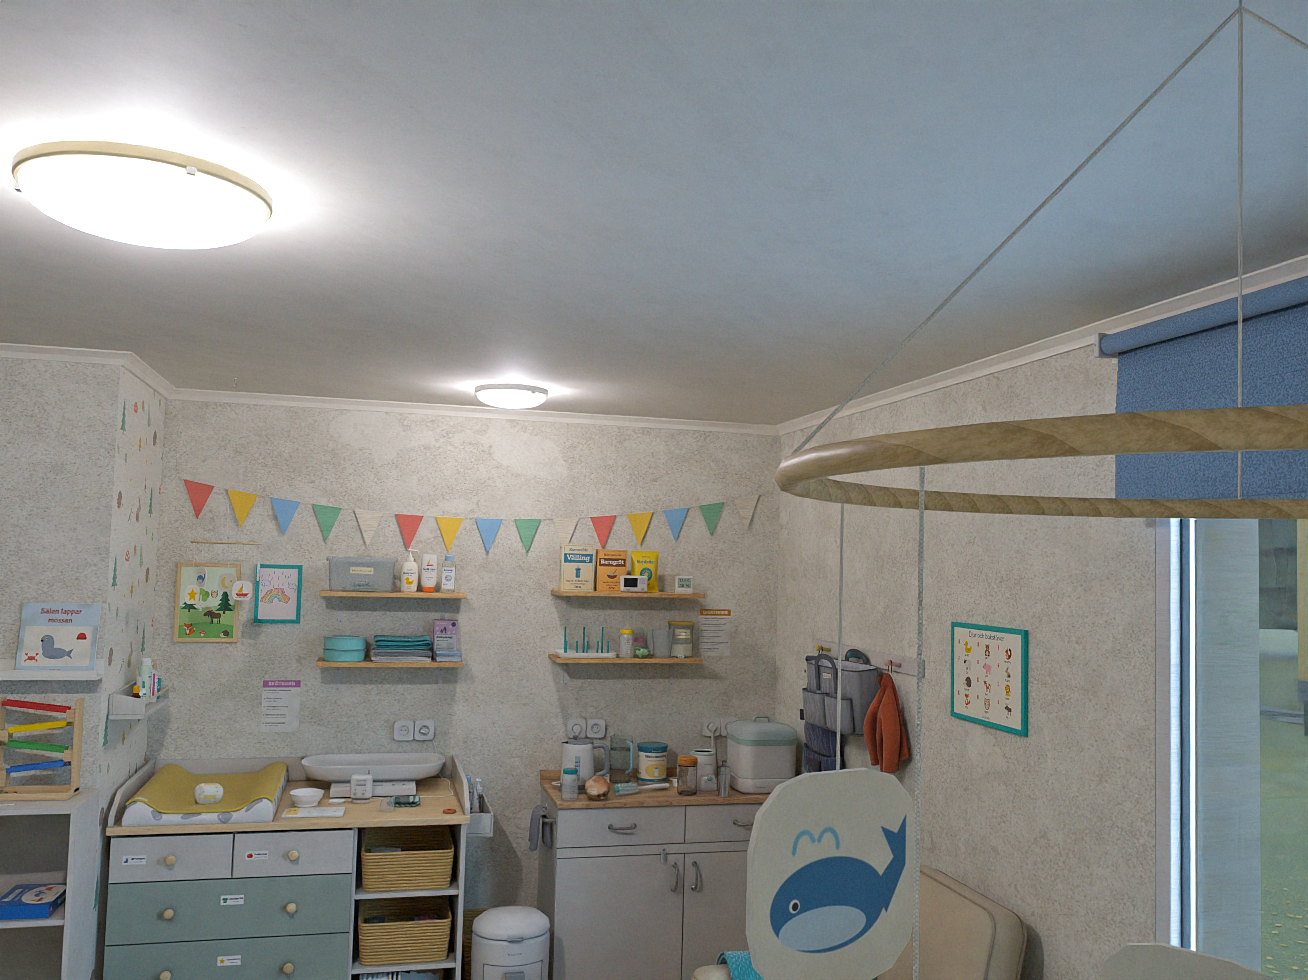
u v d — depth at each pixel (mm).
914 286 2453
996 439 202
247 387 4254
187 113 1591
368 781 4024
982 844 3233
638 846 4283
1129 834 2615
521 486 4687
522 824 4614
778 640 4921
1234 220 1938
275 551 4421
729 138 1628
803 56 1360
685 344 3177
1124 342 2515
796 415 4616
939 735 3502
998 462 3235
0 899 3226
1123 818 2638
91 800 3378
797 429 4772
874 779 361
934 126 1563
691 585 4680
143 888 3594
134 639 3963
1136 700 2611
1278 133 1554
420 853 3854
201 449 4370
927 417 3666
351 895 3774
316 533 4464
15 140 1717
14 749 3436
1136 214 1921
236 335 3229
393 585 4531
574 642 4711
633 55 1370
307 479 4466
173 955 3607
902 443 221
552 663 4682
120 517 3665
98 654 3511
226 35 1346
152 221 1841
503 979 3874
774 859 339
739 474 4941
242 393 4380
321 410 4494
